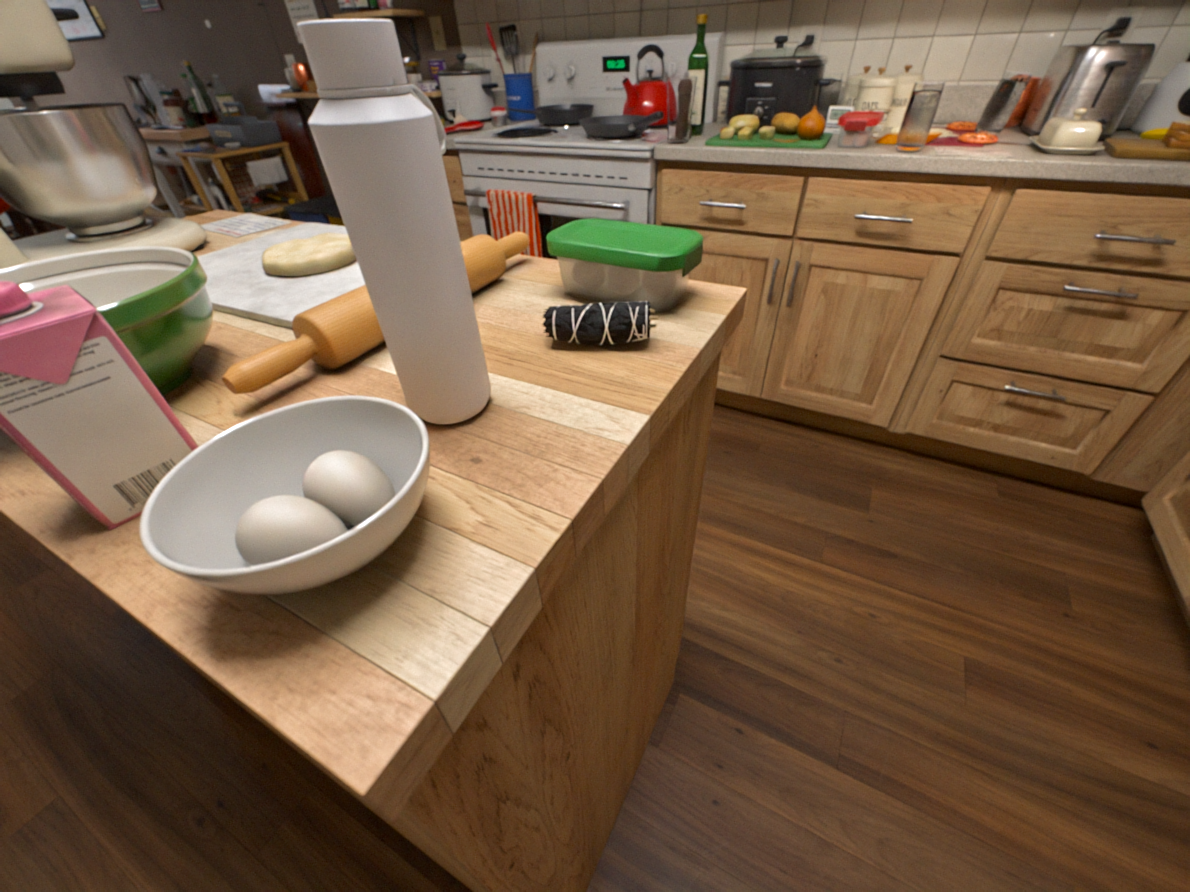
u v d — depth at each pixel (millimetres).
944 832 901
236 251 734
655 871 873
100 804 984
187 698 1143
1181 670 1110
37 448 270
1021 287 1244
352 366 468
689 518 724
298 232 803
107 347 277
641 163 1478
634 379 431
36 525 318
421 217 290
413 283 308
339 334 438
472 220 1886
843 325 1503
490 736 312
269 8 2509
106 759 1048
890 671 1132
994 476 1614
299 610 262
